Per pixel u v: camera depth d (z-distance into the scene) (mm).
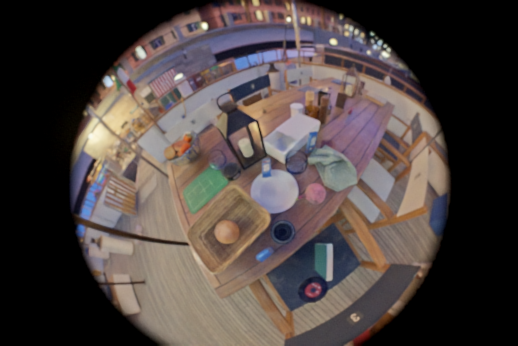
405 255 554
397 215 313
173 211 1427
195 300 833
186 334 562
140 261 1135
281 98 808
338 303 607
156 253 1170
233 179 512
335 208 380
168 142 1863
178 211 512
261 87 1058
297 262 550
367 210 570
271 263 345
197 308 780
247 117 360
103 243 705
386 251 682
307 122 521
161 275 1007
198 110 820
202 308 780
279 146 559
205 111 868
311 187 372
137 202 1755
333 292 682
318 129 571
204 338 552
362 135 499
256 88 1034
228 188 406
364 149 459
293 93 830
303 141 511
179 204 530
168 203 1515
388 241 718
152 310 712
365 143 473
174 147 560
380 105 618
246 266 354
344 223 893
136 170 3182
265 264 347
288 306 433
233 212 450
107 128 478
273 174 484
